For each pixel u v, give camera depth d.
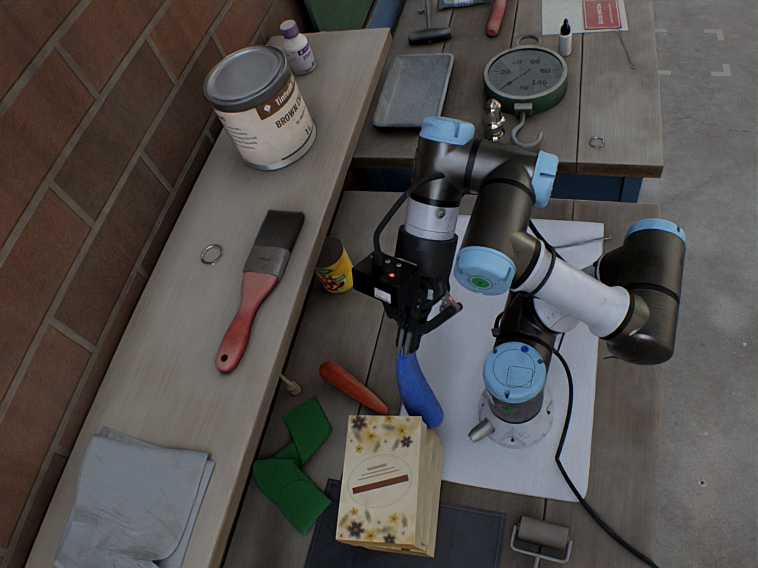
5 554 0.531
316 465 1.003
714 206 1.966
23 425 0.551
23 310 0.544
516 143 1.164
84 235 0.613
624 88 1.215
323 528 0.941
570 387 0.906
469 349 1.047
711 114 2.180
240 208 0.743
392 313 0.747
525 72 1.246
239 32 0.862
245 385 0.603
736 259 1.842
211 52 0.801
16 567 0.545
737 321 1.734
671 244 0.645
